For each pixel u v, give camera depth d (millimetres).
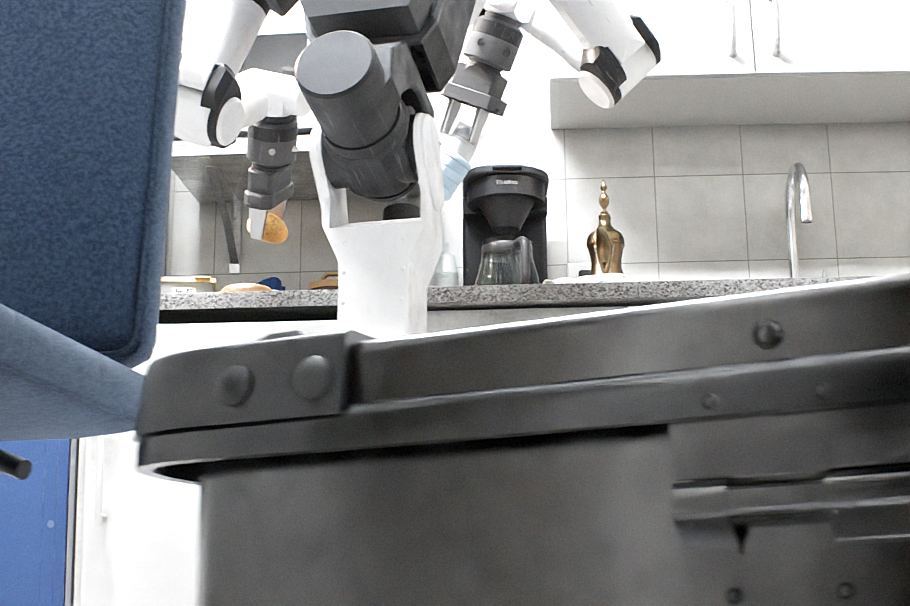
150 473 421
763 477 323
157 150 1050
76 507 2529
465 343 363
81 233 1030
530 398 346
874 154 3116
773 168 3127
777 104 3036
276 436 379
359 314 1964
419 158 1979
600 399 337
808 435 317
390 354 373
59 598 2480
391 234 1989
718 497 322
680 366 334
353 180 2003
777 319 325
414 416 360
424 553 368
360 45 1854
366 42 1854
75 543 2516
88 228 1030
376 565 374
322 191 2025
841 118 3113
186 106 2168
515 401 348
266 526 393
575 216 3136
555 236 3128
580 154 3168
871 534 312
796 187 2994
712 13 2909
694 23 2907
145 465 403
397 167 1981
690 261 3092
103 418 917
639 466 345
